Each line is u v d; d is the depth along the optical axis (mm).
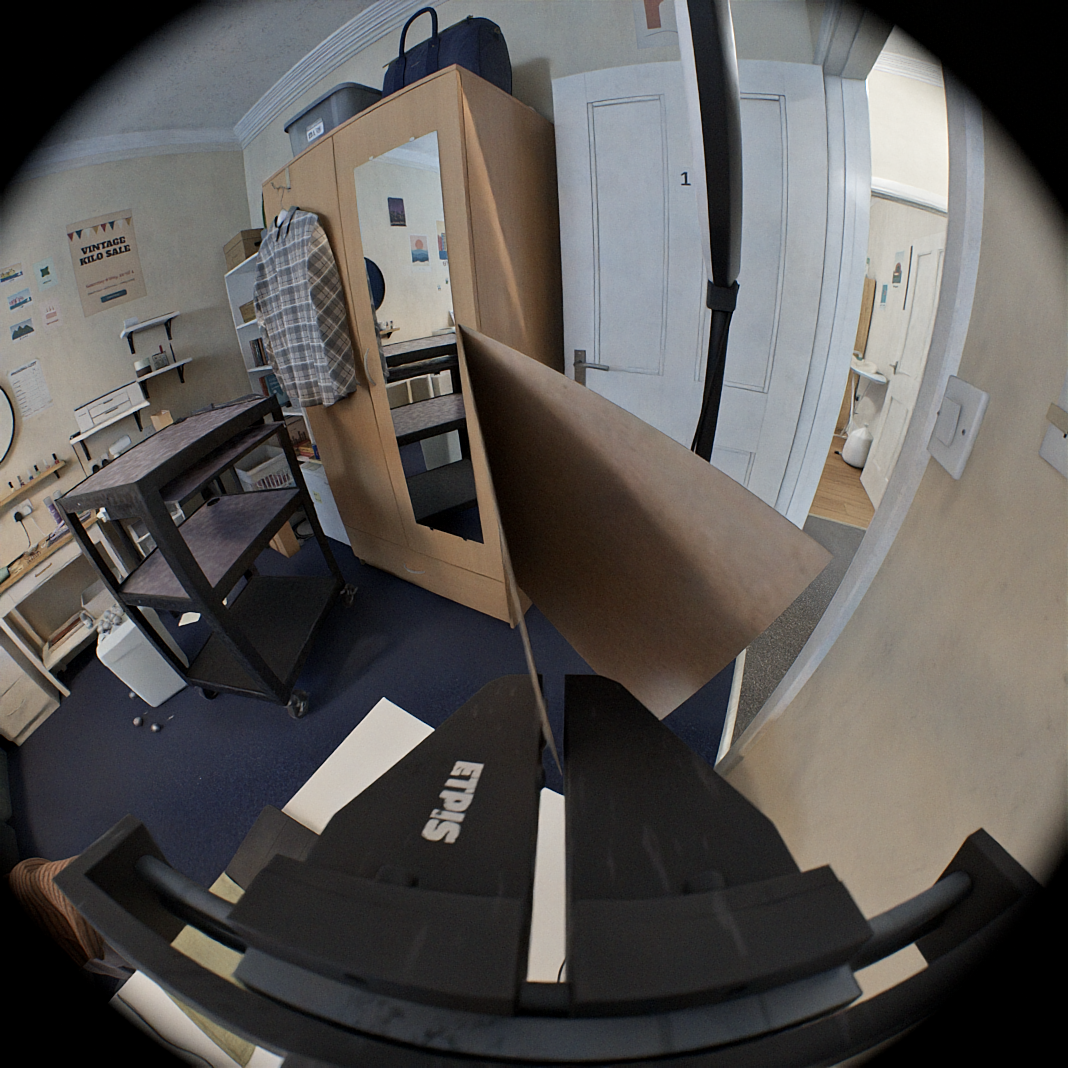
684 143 683
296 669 1244
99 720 1071
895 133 724
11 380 800
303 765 1095
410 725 520
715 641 97
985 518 175
